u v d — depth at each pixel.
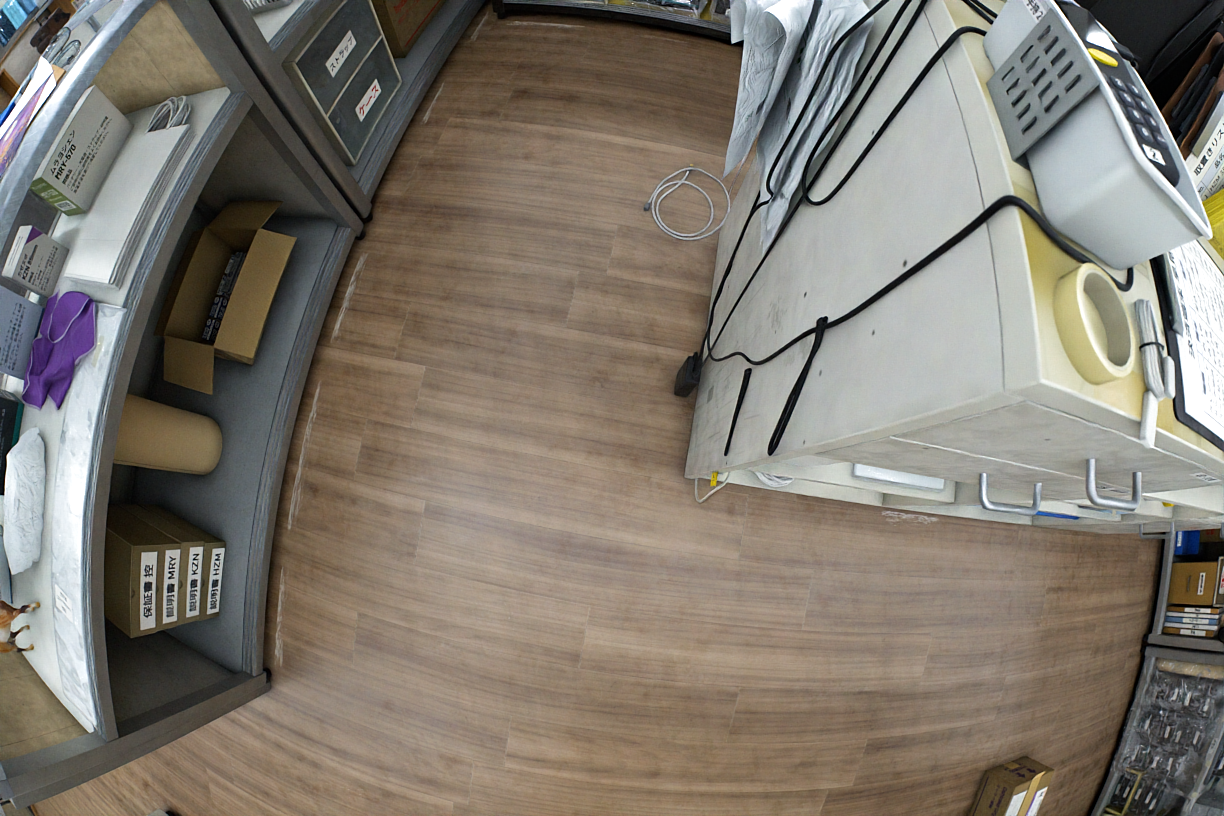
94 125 0.401
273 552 0.951
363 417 1.036
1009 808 0.781
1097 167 0.137
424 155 1.185
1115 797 0.804
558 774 0.909
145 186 0.453
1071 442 0.240
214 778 0.769
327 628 0.930
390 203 1.148
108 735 0.313
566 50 1.302
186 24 0.349
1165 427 0.174
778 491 1.078
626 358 1.111
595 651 0.979
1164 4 0.114
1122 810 0.719
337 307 1.082
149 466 0.684
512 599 0.988
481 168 1.186
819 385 0.433
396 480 1.016
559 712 0.943
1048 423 0.217
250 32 0.473
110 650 0.549
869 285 0.358
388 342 1.075
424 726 0.906
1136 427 0.181
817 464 0.686
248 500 0.891
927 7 0.254
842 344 0.396
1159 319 0.191
